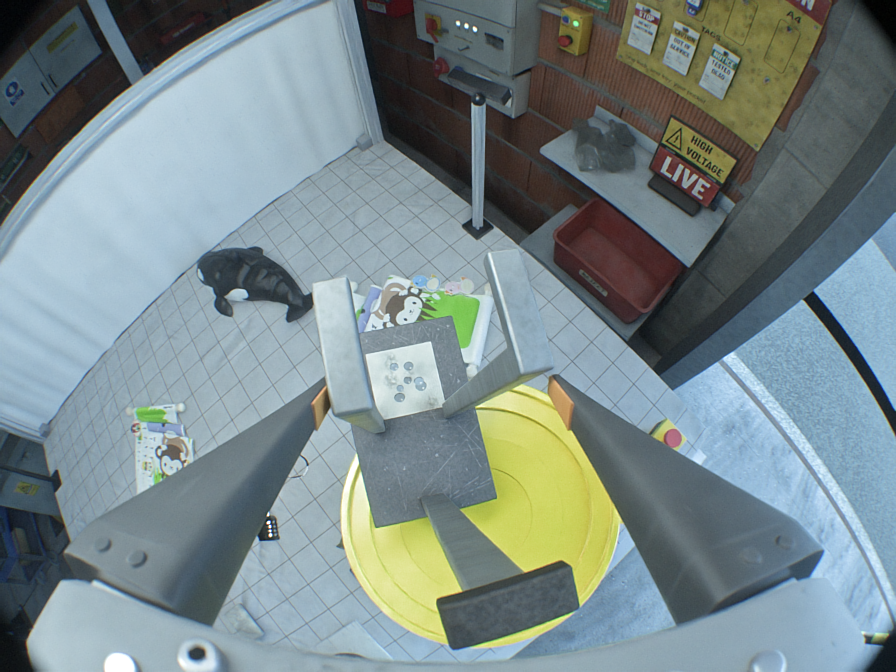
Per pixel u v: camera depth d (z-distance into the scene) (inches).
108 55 57.56
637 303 55.52
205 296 39.12
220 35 22.66
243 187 39.18
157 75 21.21
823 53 15.59
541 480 17.02
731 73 25.56
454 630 4.19
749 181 33.69
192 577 2.06
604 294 53.28
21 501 38.65
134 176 27.69
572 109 48.24
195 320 38.02
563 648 50.48
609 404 32.66
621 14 30.91
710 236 37.77
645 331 68.64
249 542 3.02
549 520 16.29
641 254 56.06
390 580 15.39
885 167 11.98
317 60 33.08
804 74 19.19
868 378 62.62
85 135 19.44
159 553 2.06
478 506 16.79
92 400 34.85
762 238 36.07
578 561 15.44
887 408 58.26
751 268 40.17
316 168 44.60
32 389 29.15
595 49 37.62
